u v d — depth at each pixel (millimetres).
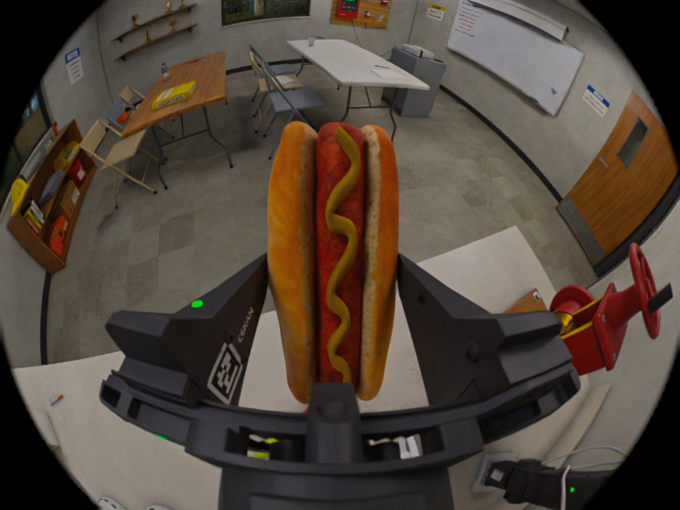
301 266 105
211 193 1696
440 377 81
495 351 52
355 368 117
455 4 2081
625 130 826
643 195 868
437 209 1841
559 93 1593
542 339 52
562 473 108
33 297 725
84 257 1258
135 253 1363
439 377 82
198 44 2374
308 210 105
